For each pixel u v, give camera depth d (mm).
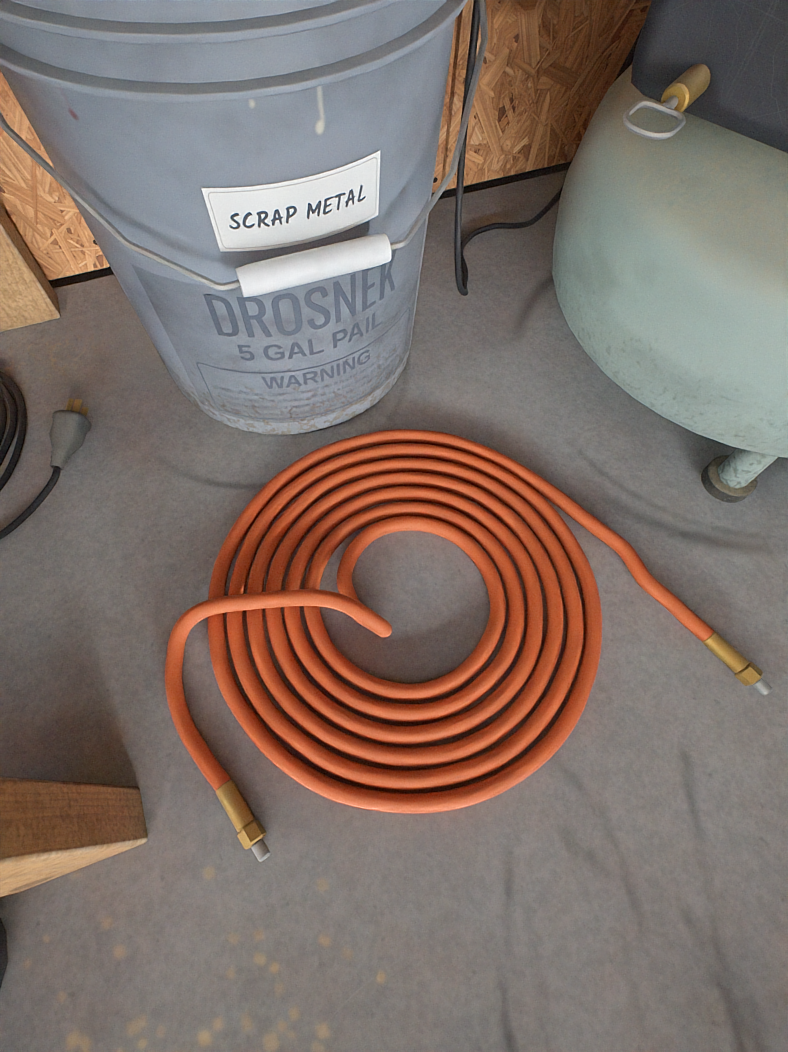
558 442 533
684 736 418
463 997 349
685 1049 339
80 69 262
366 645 446
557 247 476
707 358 378
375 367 498
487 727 409
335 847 384
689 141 371
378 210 359
